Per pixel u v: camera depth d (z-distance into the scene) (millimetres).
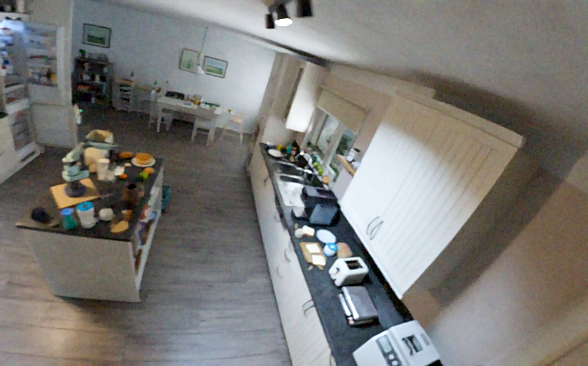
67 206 1380
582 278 679
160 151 4228
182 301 2042
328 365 1334
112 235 1387
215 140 5582
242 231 3225
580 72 317
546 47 325
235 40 5299
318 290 1675
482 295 1082
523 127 998
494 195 899
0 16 1462
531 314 836
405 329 1201
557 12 228
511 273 968
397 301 1607
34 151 2649
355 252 2159
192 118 6091
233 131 6565
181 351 1654
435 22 506
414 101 1307
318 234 2256
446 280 1305
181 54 5097
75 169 1423
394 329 1181
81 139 1403
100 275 1548
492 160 860
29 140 2573
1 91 1792
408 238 1232
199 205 3351
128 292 1742
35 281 1506
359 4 616
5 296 1271
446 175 1067
